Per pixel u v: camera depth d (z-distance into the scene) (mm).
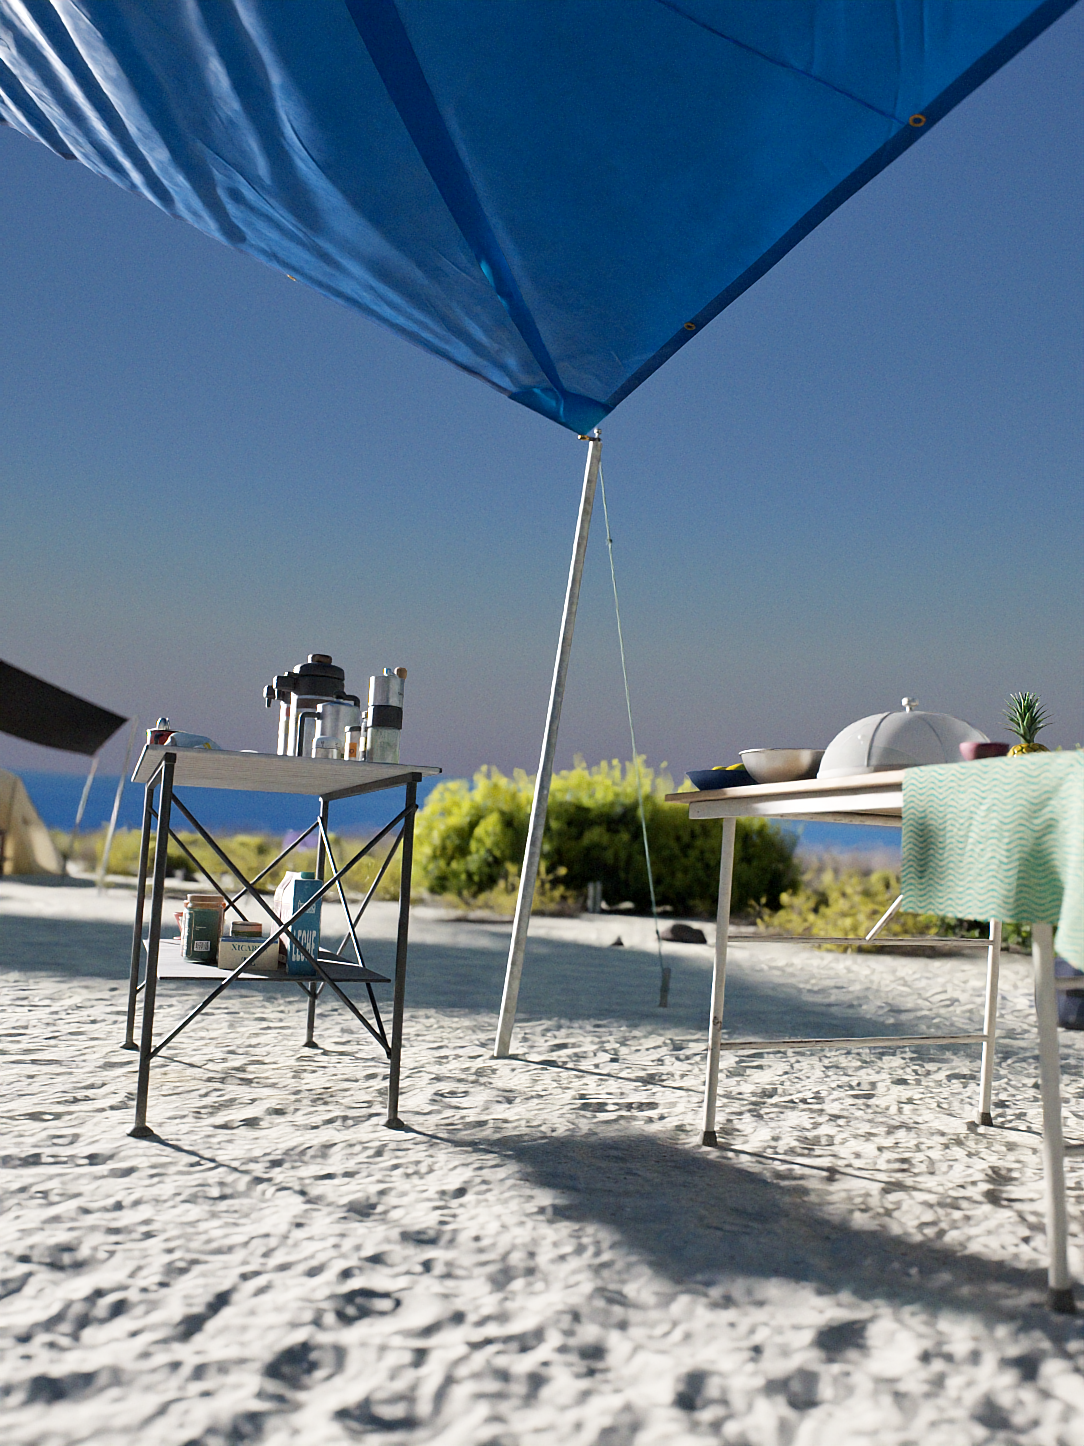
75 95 2509
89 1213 1584
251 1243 1503
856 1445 1019
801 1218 1732
